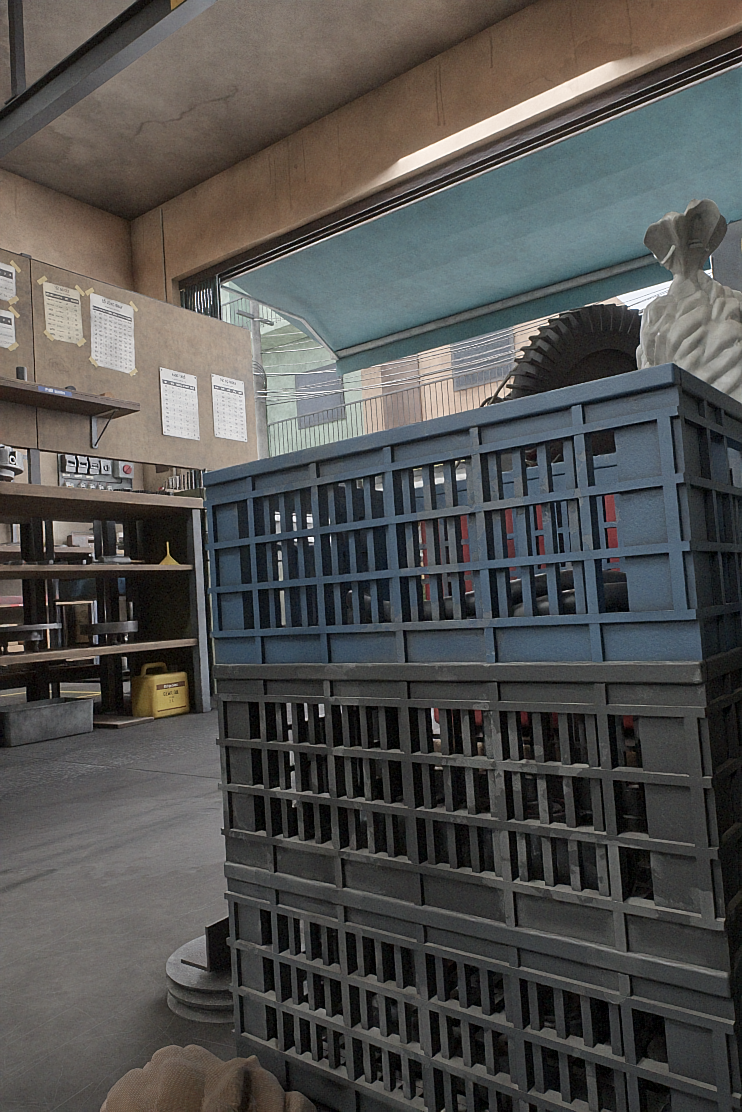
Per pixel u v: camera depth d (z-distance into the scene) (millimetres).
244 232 5566
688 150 4539
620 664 433
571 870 455
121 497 2734
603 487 440
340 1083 556
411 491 529
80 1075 641
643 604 430
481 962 486
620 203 4983
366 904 542
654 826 425
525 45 4300
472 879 490
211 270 5861
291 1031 598
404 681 526
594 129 4495
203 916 961
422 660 520
